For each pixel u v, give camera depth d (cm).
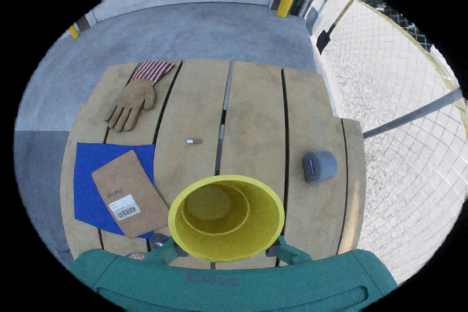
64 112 103.7
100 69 121.1
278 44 153.0
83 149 31.9
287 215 34.4
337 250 60.7
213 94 40.1
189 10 167.9
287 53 149.5
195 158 35.5
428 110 44.8
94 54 126.9
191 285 5.7
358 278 5.1
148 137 35.4
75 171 29.9
